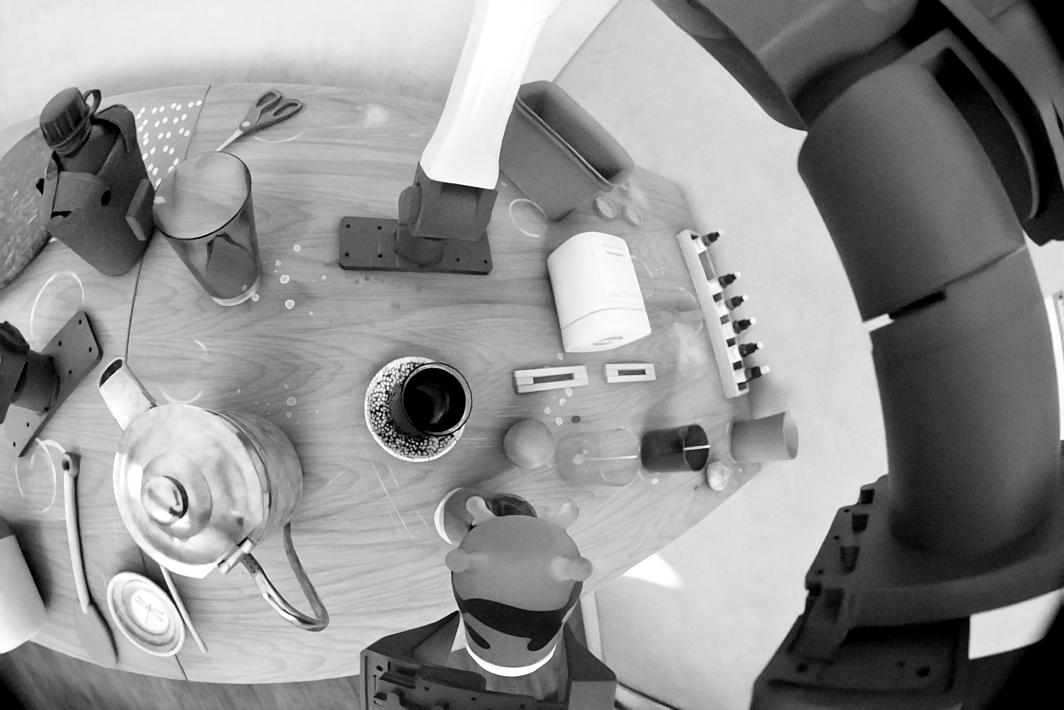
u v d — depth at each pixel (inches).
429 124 20.34
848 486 18.97
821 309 22.67
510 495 11.83
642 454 19.41
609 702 3.57
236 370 11.39
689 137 33.16
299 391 12.48
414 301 16.17
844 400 20.51
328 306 14.13
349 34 37.28
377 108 18.82
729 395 25.93
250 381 11.57
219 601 7.77
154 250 10.42
